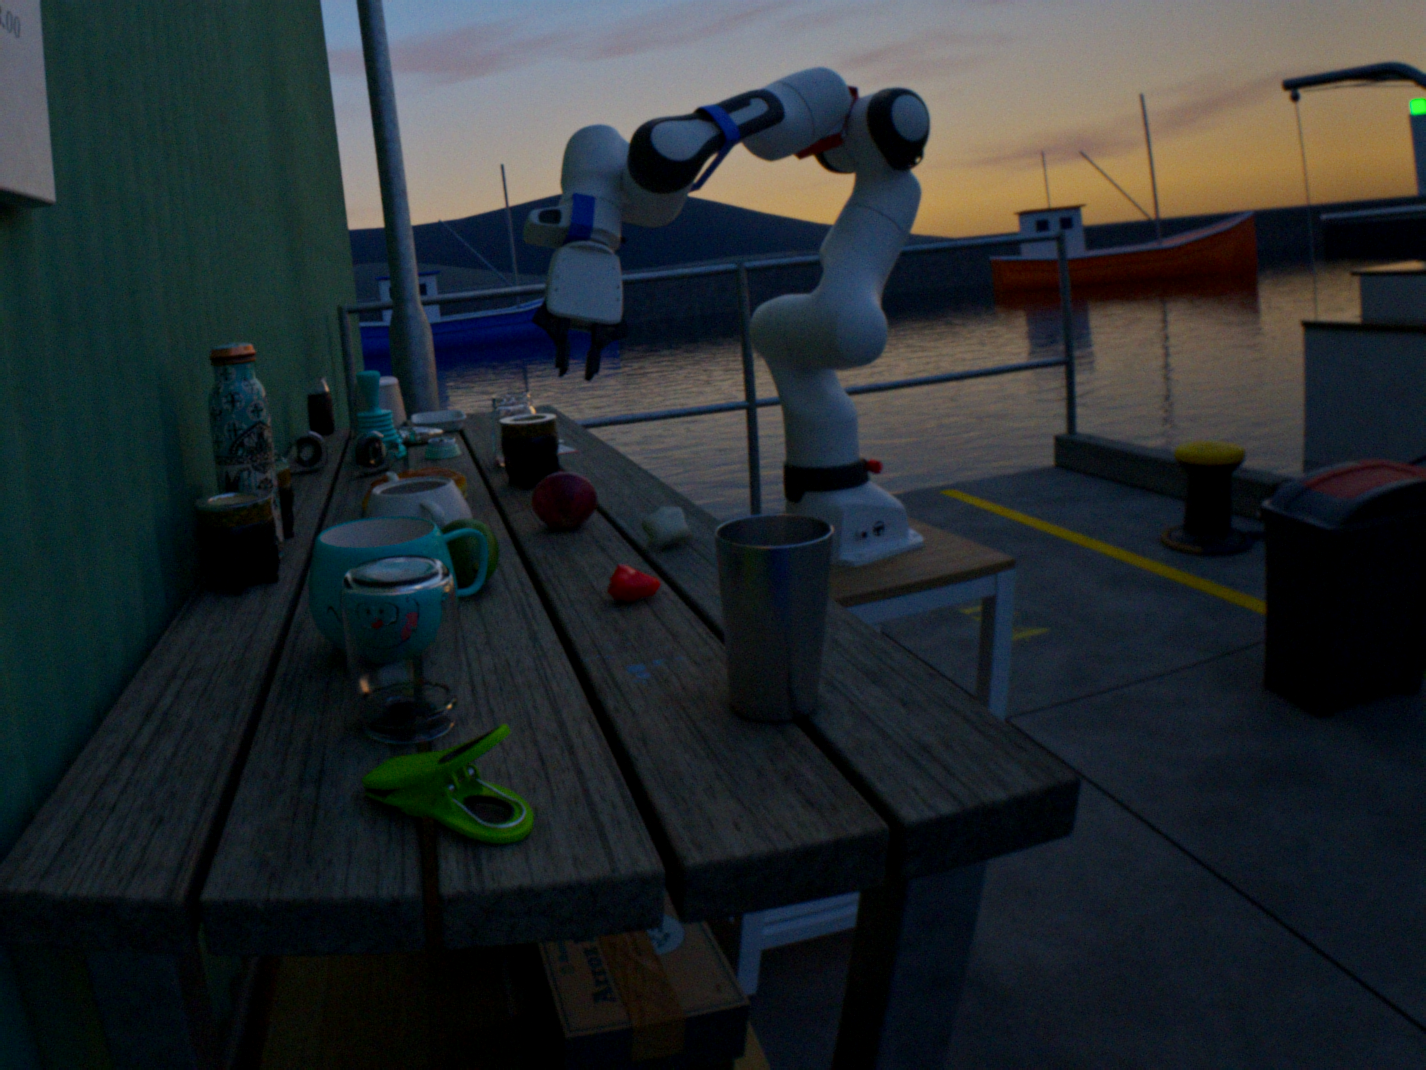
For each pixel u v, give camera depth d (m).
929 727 0.448
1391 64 2.714
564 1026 0.631
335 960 1.015
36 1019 0.509
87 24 0.880
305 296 2.787
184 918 0.416
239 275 1.645
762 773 0.449
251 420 1.037
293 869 0.434
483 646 0.717
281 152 2.548
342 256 5.342
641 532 0.975
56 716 0.608
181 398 1.120
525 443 1.264
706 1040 0.609
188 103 1.337
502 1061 0.799
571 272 1.125
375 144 2.785
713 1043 0.609
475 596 0.846
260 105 2.233
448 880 0.407
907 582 1.000
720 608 0.710
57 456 0.679
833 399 1.148
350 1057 0.837
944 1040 0.412
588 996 0.662
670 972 0.669
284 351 2.177
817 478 1.140
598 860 0.402
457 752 0.471
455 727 0.579
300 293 2.701
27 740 0.582
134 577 0.832
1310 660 1.176
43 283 0.724
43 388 0.673
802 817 0.398
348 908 0.403
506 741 0.548
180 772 0.556
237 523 0.932
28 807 0.535
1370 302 2.213
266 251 2.025
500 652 0.699
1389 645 1.084
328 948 0.405
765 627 0.497
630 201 1.155
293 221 2.700
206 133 1.481
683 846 0.399
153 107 1.114
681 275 3.475
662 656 0.637
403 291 2.769
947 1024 0.411
